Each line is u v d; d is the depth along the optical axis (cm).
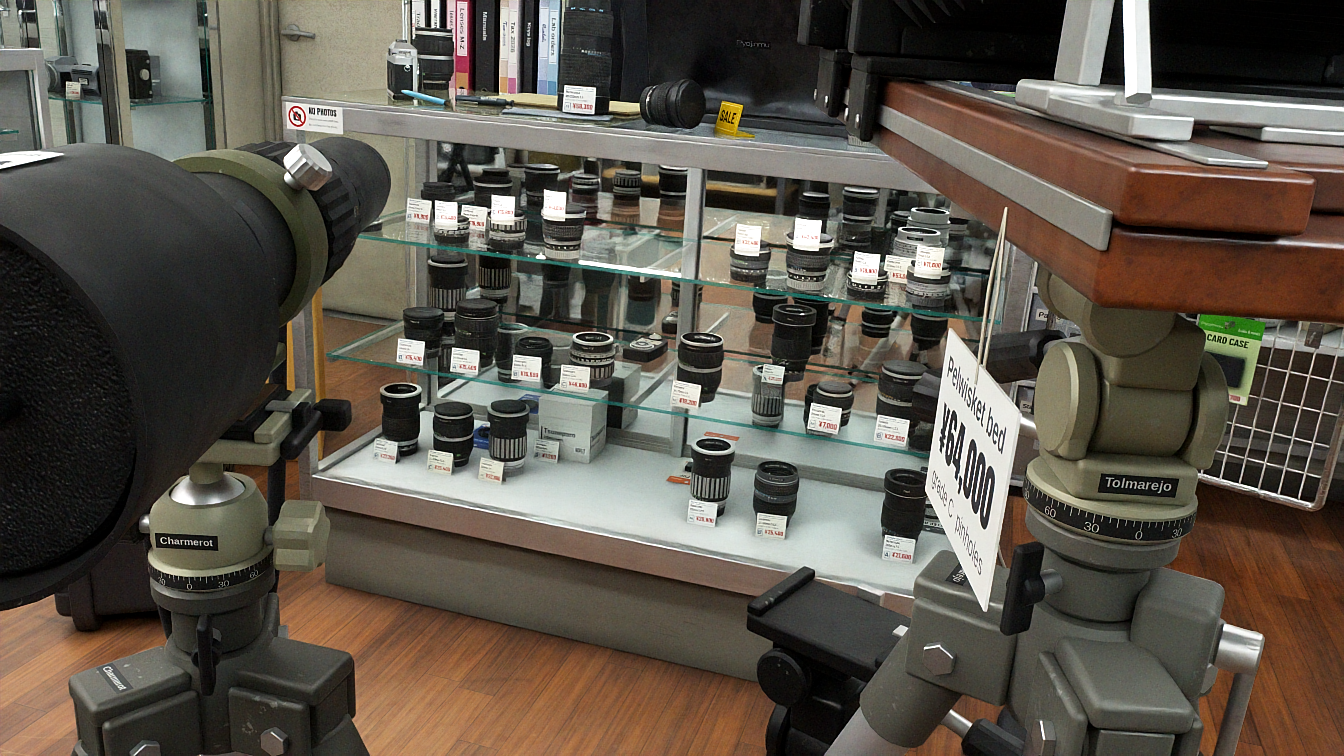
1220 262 21.6
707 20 168.9
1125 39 24.4
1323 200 24.2
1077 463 42.2
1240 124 29.0
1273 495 152.8
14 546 35.2
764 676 62.8
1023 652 45.7
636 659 193.8
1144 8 24.3
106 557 186.4
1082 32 29.1
